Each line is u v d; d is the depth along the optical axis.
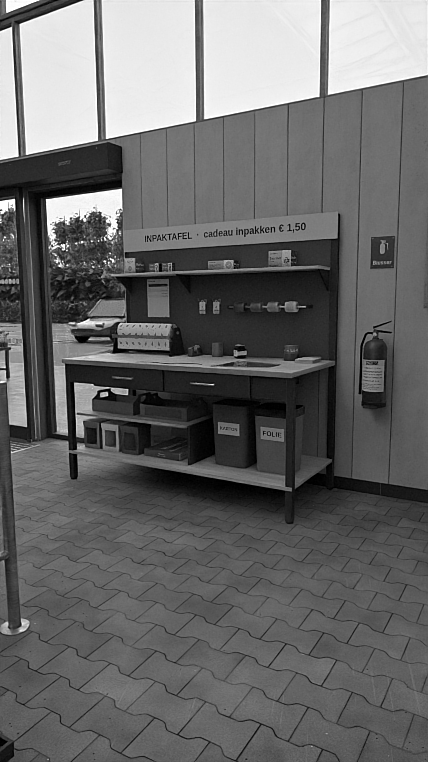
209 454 3.971
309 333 3.863
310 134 3.741
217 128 4.079
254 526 3.294
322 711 1.801
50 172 4.718
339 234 3.715
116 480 4.170
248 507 3.601
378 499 3.730
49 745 1.670
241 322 4.118
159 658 2.076
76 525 3.328
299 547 3.008
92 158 4.475
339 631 2.238
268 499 3.744
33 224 5.199
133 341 4.377
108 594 2.535
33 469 4.462
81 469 4.453
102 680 1.957
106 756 1.628
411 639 2.182
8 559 2.215
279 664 2.037
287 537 3.137
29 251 5.195
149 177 4.428
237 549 2.989
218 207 4.154
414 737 1.691
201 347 4.319
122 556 2.915
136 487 4.008
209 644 2.159
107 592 2.553
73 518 3.437
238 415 3.629
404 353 3.609
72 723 1.757
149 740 1.687
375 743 1.669
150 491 3.920
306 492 3.877
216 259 4.158
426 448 3.612
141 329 4.326
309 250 3.791
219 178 4.120
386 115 3.486
